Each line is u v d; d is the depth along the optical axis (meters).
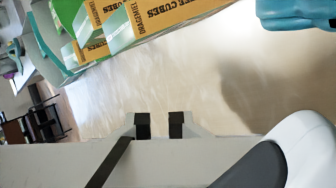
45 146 0.221
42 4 0.697
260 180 0.100
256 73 0.328
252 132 0.358
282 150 0.104
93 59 0.428
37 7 0.694
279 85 0.309
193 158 0.209
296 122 0.104
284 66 0.298
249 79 0.338
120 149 0.211
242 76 0.346
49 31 0.699
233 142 0.220
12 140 5.811
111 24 0.305
